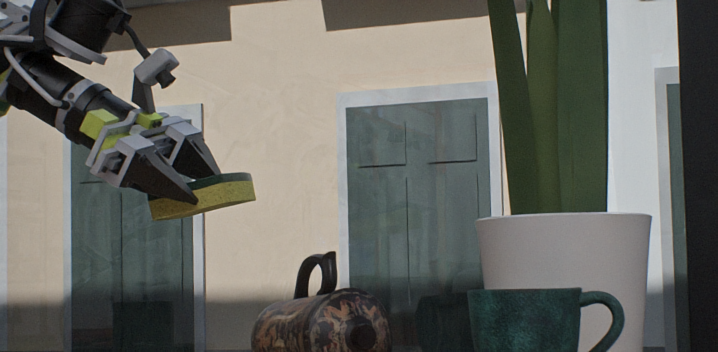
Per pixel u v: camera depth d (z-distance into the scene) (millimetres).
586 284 1037
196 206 1207
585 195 1081
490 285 1084
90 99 1227
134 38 1243
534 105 1095
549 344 943
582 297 964
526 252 1048
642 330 1076
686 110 1330
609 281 1042
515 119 1098
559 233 1037
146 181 1176
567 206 1079
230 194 1197
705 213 1317
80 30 1231
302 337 1133
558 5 1177
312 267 1213
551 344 944
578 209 1080
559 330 946
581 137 1082
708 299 1311
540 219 1040
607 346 959
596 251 1038
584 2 1079
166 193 1185
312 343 1118
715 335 1306
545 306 942
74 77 1243
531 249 1045
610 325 1043
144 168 1171
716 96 1321
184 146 1275
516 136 1098
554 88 1088
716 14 1327
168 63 1234
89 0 1226
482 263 1100
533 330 941
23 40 1210
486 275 1091
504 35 1100
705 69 1327
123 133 1214
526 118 1082
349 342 1119
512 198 1104
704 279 1313
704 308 1311
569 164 1080
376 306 1154
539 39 1092
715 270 1310
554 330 944
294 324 1152
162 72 1240
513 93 1098
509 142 1105
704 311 1311
